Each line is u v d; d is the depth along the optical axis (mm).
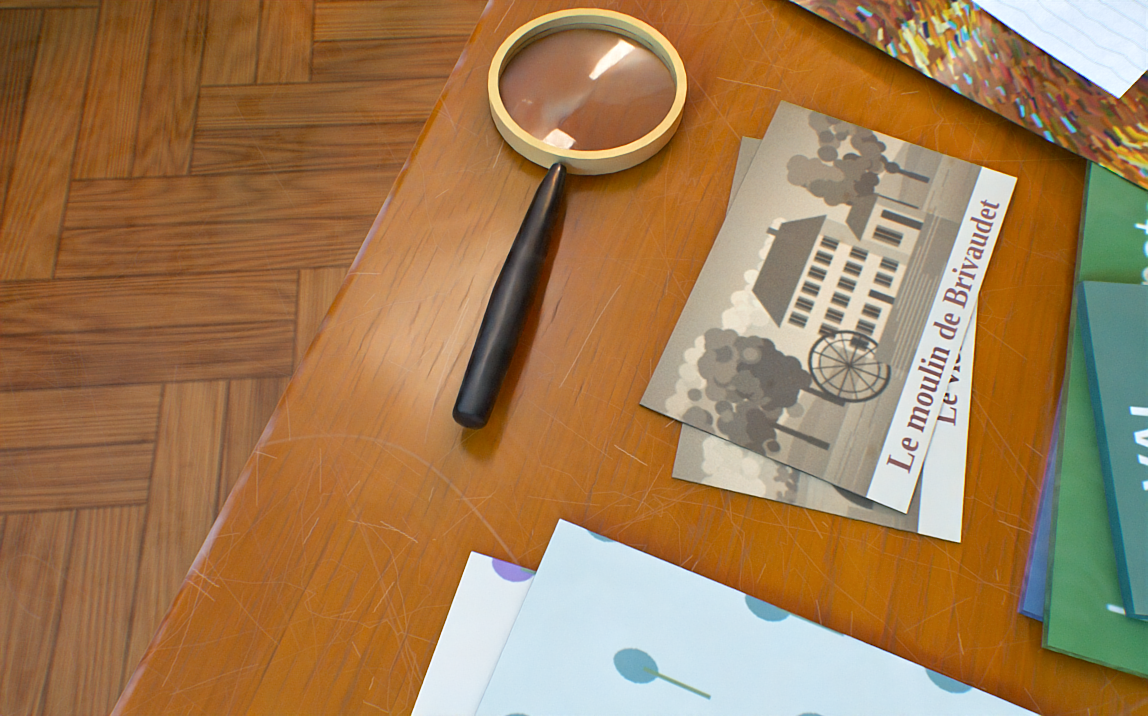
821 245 350
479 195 361
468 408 305
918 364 330
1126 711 285
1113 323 324
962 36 379
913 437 319
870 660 288
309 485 313
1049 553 300
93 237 730
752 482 313
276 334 696
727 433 319
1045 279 346
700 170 366
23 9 823
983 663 291
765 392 325
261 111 781
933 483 313
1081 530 299
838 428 320
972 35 378
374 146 767
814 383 327
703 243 352
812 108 378
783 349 332
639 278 346
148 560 628
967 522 308
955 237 351
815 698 283
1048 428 322
